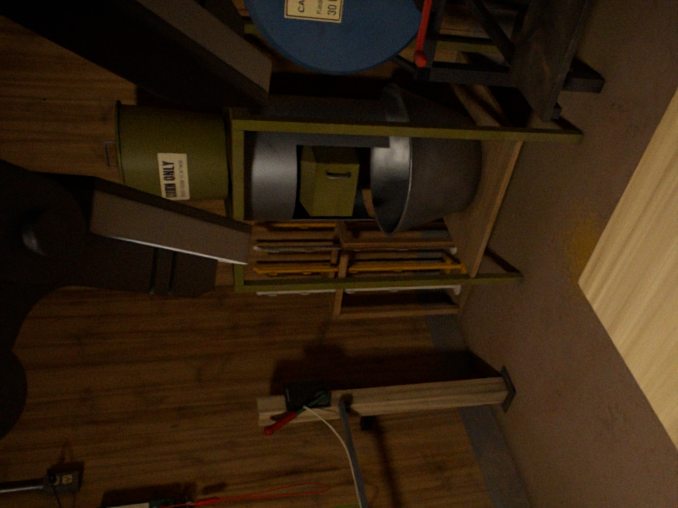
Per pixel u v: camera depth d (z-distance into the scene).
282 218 2.134
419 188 2.088
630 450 1.885
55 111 2.195
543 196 2.252
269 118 1.712
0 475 2.182
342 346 2.864
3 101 2.129
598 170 1.939
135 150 1.873
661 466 1.760
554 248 2.207
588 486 2.109
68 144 2.292
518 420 2.552
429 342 2.983
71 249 0.075
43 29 0.089
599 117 1.916
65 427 2.346
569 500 2.228
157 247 0.095
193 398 2.534
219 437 2.440
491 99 2.102
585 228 2.024
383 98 2.288
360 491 2.123
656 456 1.777
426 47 1.666
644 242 0.500
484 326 2.797
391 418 2.653
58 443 2.299
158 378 2.565
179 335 2.729
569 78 1.841
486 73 1.764
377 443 2.559
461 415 2.732
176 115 1.946
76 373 2.507
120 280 0.089
